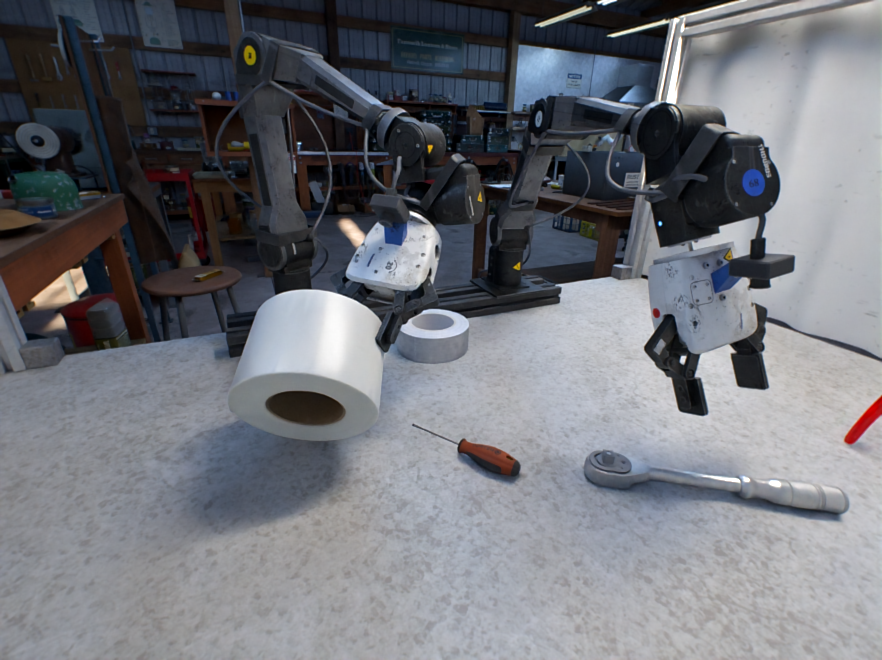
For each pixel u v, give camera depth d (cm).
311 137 667.5
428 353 70.7
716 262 42.1
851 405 62.6
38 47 509.4
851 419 59.4
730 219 37.7
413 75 702.0
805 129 82.2
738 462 50.8
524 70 762.4
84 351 172.2
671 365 41.8
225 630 32.4
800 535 41.4
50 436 52.4
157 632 32.1
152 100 576.9
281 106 66.4
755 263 37.0
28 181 125.0
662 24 651.6
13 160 476.1
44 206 117.4
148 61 559.4
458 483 46.7
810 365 73.9
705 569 37.9
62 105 536.6
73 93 536.7
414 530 41.0
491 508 43.7
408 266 50.1
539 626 33.1
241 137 317.9
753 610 34.6
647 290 109.8
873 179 74.6
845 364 74.5
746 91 90.0
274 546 39.1
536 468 49.1
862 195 76.1
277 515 42.3
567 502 44.6
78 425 54.5
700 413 42.5
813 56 79.6
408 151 53.3
